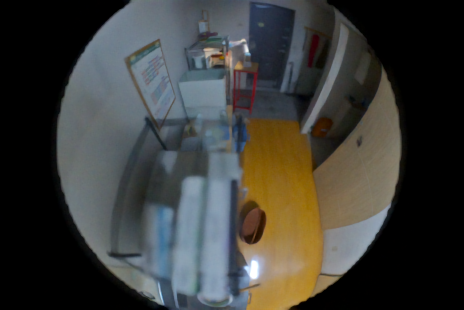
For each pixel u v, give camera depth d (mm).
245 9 1458
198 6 940
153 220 254
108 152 337
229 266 301
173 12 547
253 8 1502
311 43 1763
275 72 2652
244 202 1526
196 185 312
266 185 1644
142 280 282
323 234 1162
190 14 823
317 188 1517
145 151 580
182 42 843
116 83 335
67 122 135
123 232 339
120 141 402
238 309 306
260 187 1632
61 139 108
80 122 198
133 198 459
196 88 869
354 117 1516
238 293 176
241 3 1354
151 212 265
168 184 467
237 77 2702
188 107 1015
